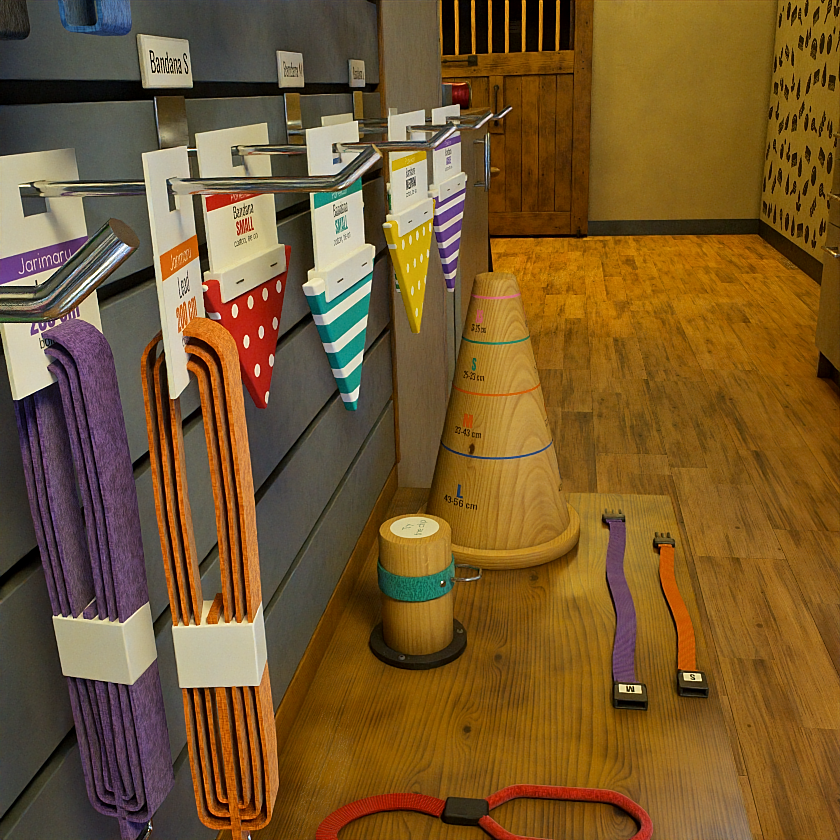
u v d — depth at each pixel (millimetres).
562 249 5861
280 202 779
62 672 412
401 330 1545
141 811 436
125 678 403
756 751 1425
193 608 388
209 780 422
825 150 4585
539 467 1122
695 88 5957
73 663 408
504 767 789
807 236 4892
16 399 346
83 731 427
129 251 143
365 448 1130
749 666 1631
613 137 6128
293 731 843
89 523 383
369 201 1123
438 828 727
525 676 910
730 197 6138
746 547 2047
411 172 806
